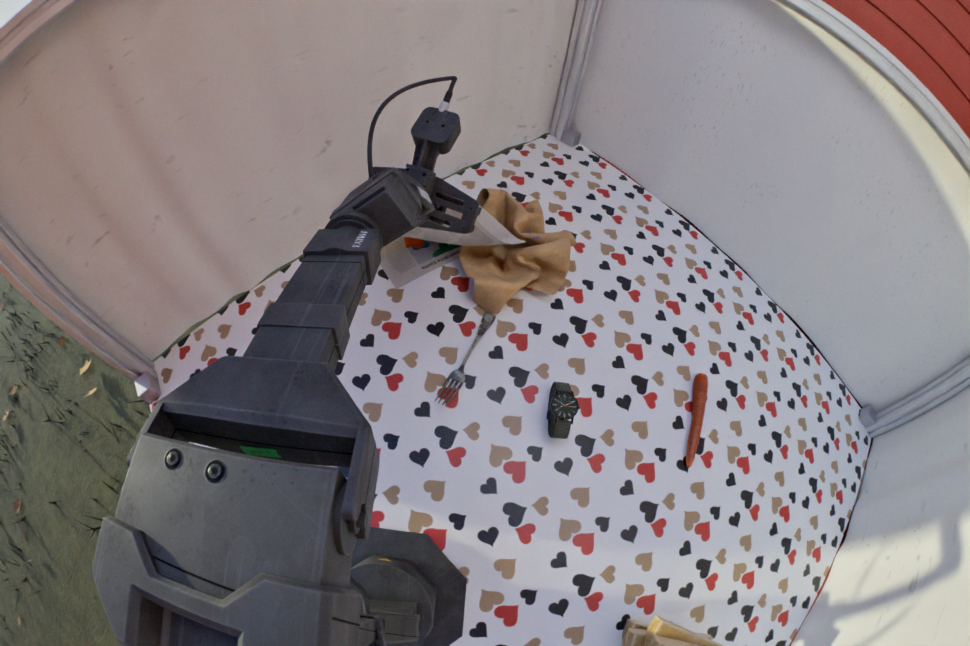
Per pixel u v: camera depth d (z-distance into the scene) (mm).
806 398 580
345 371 567
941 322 311
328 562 90
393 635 250
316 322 172
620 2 561
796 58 365
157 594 64
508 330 621
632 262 717
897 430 445
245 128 418
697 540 453
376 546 434
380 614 258
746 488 492
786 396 581
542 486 498
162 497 89
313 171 564
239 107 388
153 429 113
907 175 290
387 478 491
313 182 581
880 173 342
